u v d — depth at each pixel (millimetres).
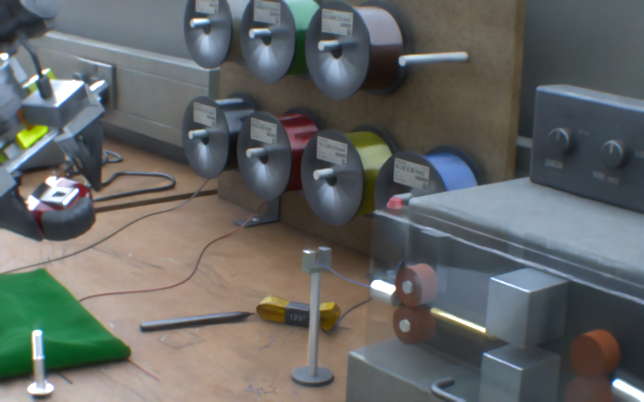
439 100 1428
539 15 1404
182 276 1460
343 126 1581
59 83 953
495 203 1050
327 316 1292
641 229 982
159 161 2093
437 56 1346
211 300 1377
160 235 1634
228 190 1825
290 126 1581
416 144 1472
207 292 1405
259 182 1617
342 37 1431
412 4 1438
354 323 1321
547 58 1406
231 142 1678
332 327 1306
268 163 1594
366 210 1495
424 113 1452
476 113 1381
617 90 1329
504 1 1317
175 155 2126
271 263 1528
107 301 1357
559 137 1080
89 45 2224
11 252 1525
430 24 1419
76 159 1037
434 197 1062
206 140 1728
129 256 1532
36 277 1413
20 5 899
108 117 2201
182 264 1508
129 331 1266
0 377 1107
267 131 1584
